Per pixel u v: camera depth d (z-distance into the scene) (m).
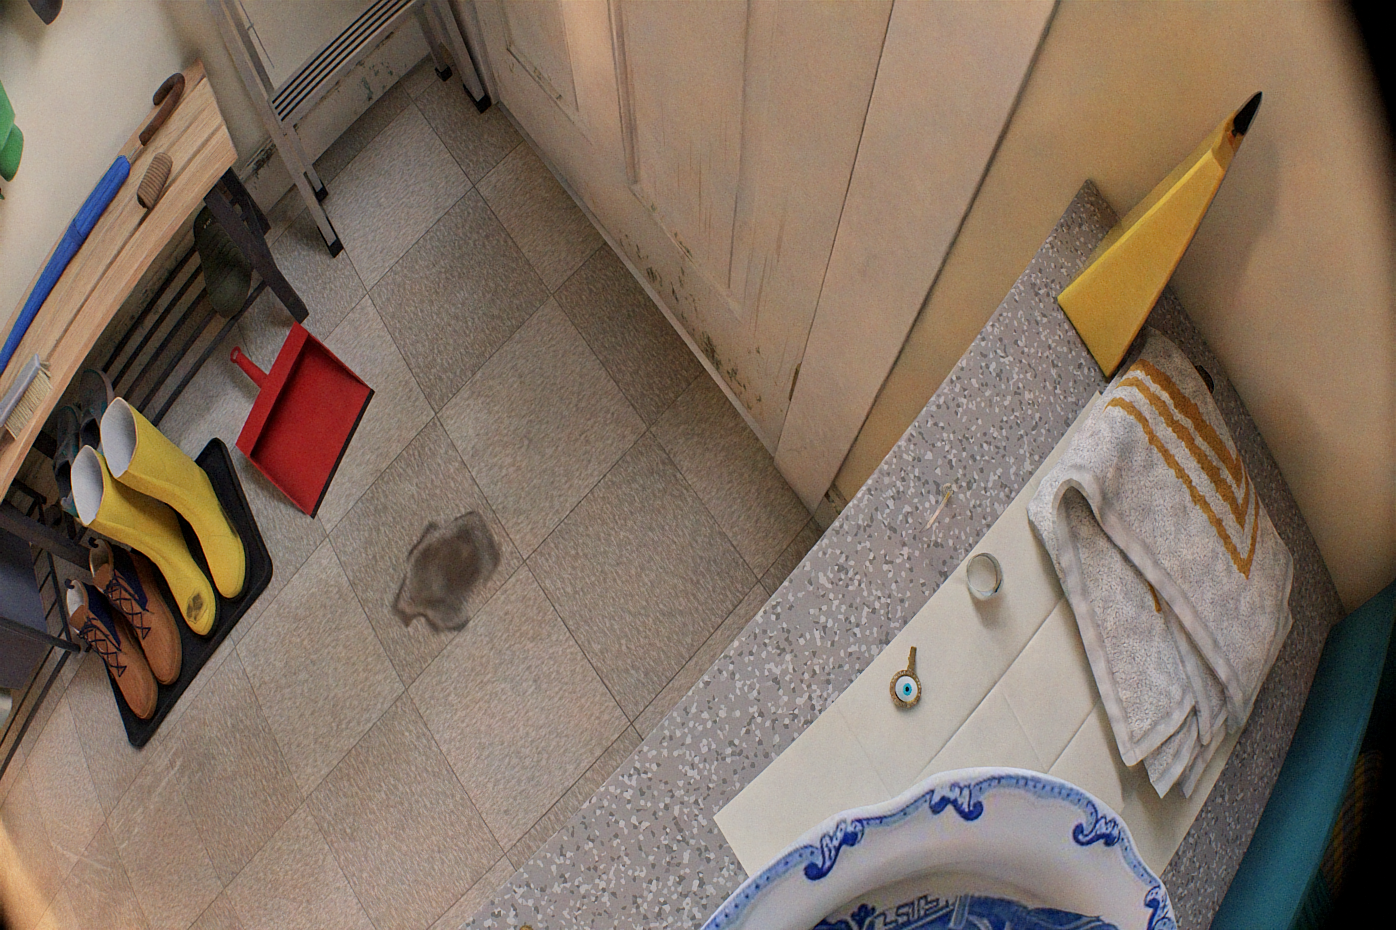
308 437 1.350
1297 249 0.269
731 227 0.962
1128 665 0.303
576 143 1.287
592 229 1.452
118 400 1.018
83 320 0.938
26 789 1.120
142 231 0.977
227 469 1.336
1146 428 0.322
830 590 0.343
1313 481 0.319
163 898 1.081
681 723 0.329
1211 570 0.303
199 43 1.096
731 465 1.311
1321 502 0.317
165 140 1.032
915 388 0.777
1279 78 0.231
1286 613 0.304
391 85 1.593
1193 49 0.279
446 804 1.161
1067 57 0.370
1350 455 0.278
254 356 1.411
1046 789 0.257
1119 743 0.300
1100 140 0.383
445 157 1.522
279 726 1.196
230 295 1.222
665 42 0.813
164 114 1.008
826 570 0.346
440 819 1.153
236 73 1.221
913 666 0.328
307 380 1.385
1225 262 0.331
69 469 1.173
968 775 0.261
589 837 0.315
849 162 0.652
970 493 0.353
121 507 1.034
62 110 0.883
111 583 1.104
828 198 0.719
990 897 0.286
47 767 1.143
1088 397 0.365
